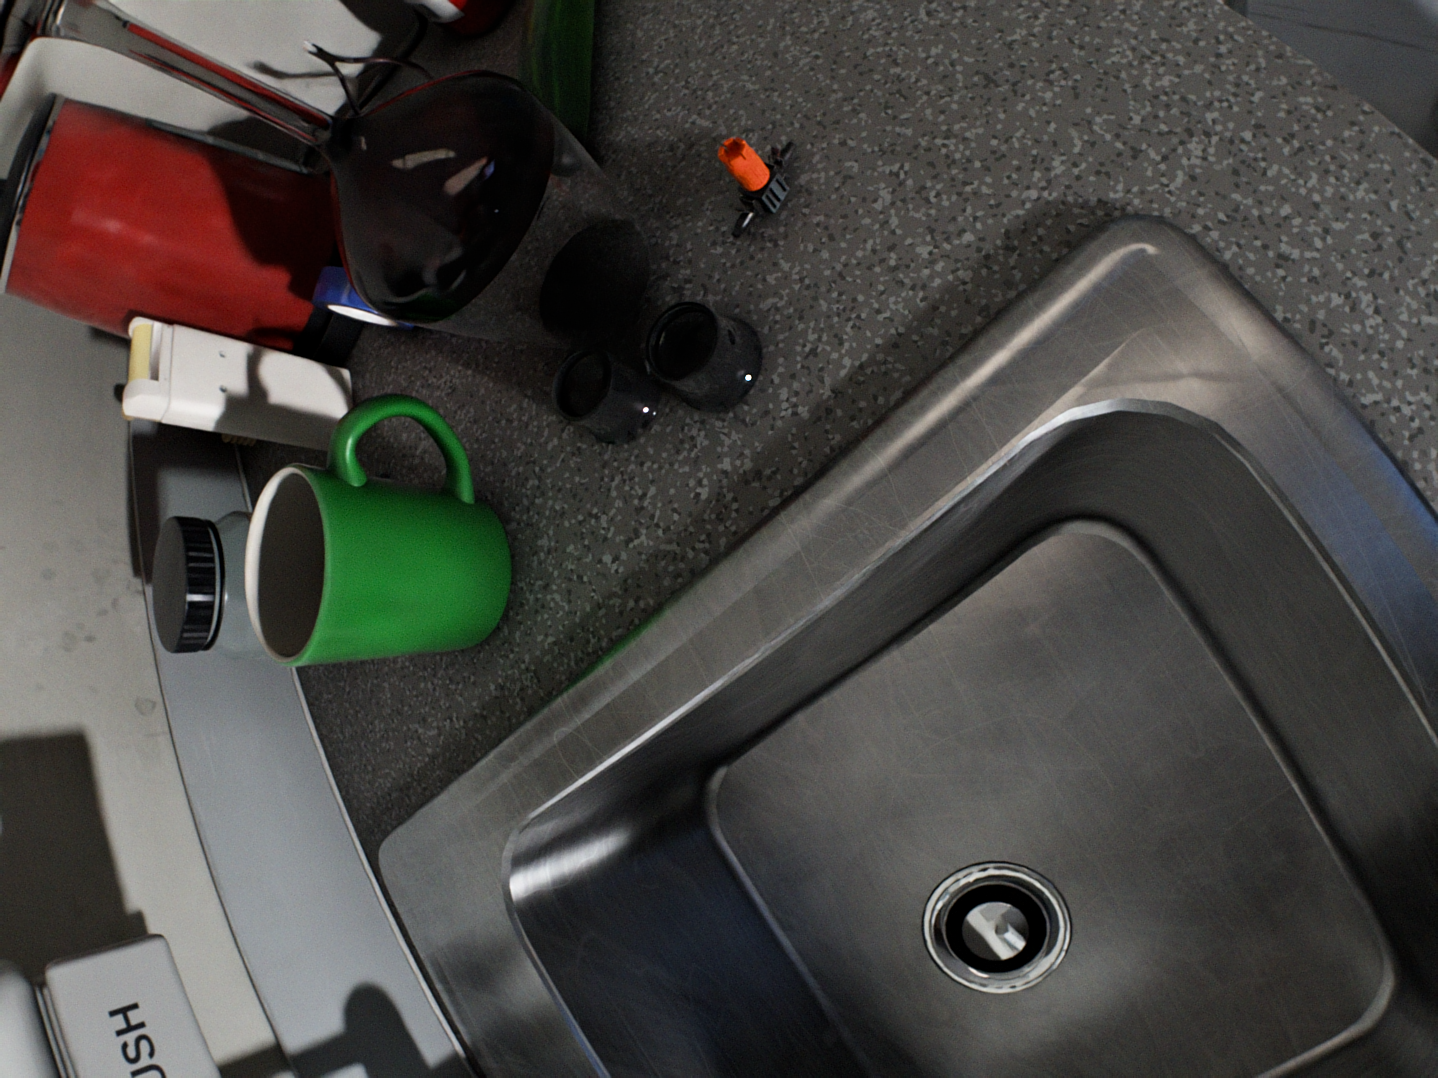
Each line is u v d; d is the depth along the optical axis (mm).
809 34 222
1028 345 178
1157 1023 262
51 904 196
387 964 306
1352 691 150
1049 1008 295
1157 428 173
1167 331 157
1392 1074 167
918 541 200
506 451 290
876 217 207
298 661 209
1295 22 214
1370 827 180
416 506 243
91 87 290
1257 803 253
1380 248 122
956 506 192
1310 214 134
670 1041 281
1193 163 152
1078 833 302
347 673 353
